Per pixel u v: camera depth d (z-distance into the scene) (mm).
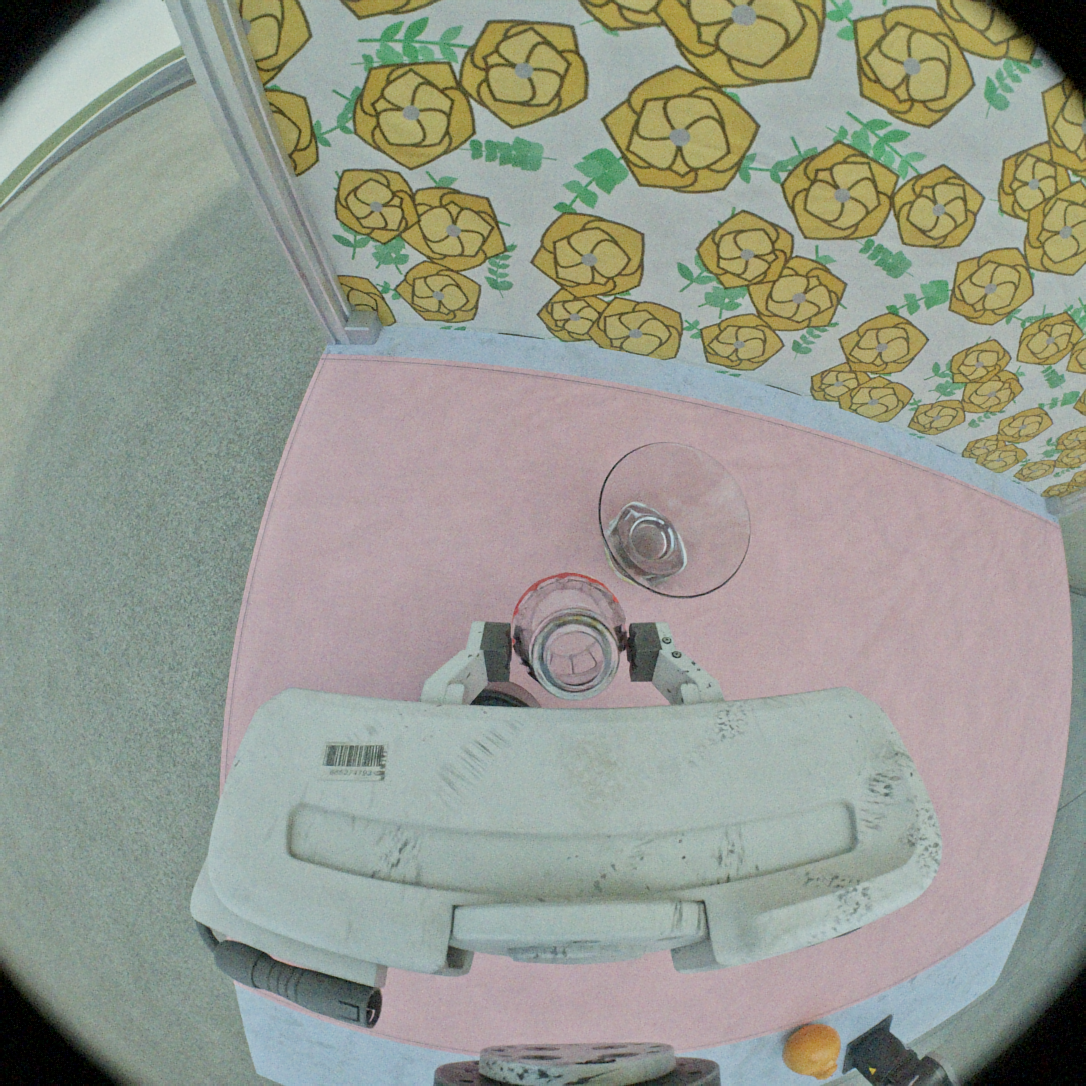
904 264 216
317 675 313
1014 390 273
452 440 374
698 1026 228
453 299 365
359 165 220
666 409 396
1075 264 114
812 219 215
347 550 343
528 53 142
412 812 85
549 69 152
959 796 298
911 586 364
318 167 216
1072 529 847
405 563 343
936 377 313
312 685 311
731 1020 228
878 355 320
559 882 73
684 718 108
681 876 72
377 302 372
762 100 144
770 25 95
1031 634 357
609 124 186
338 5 96
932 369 306
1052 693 333
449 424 378
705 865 74
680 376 409
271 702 109
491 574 345
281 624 322
